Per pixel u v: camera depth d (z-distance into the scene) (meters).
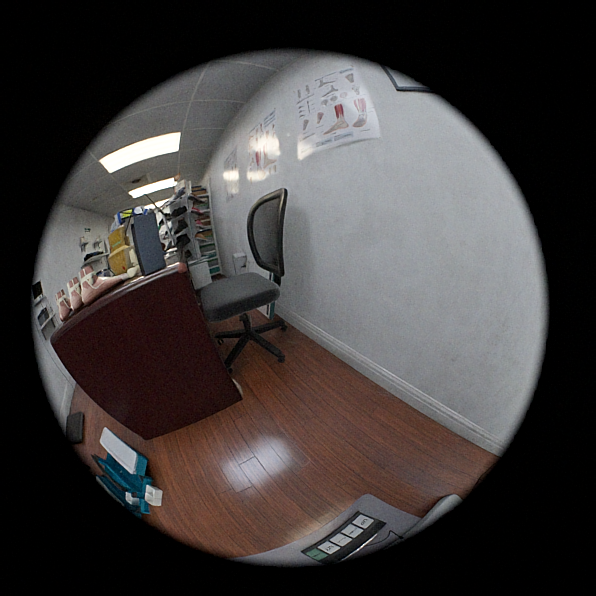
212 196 2.100
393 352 0.657
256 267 1.527
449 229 0.290
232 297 0.765
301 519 0.196
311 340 1.180
